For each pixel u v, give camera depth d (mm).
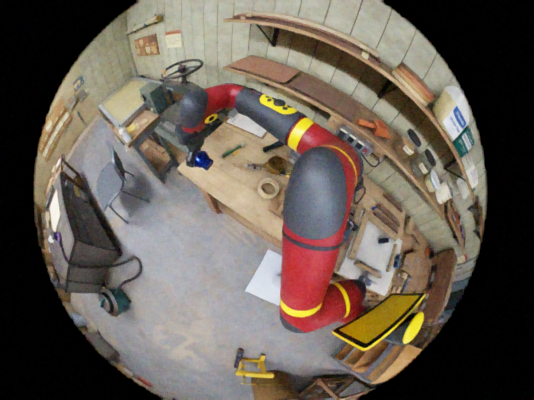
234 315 1334
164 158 1671
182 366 905
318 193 202
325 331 1298
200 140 525
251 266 1560
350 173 211
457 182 433
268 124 387
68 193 843
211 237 1628
